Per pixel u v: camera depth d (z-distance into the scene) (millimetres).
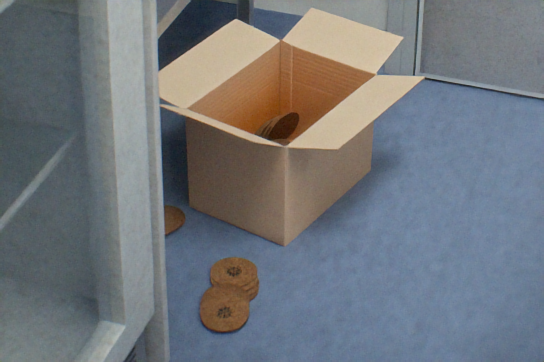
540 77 3137
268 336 2446
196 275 2583
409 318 2504
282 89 2943
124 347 2186
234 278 2559
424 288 2579
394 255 2661
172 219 2705
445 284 2591
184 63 2786
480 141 3014
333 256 2651
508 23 3102
